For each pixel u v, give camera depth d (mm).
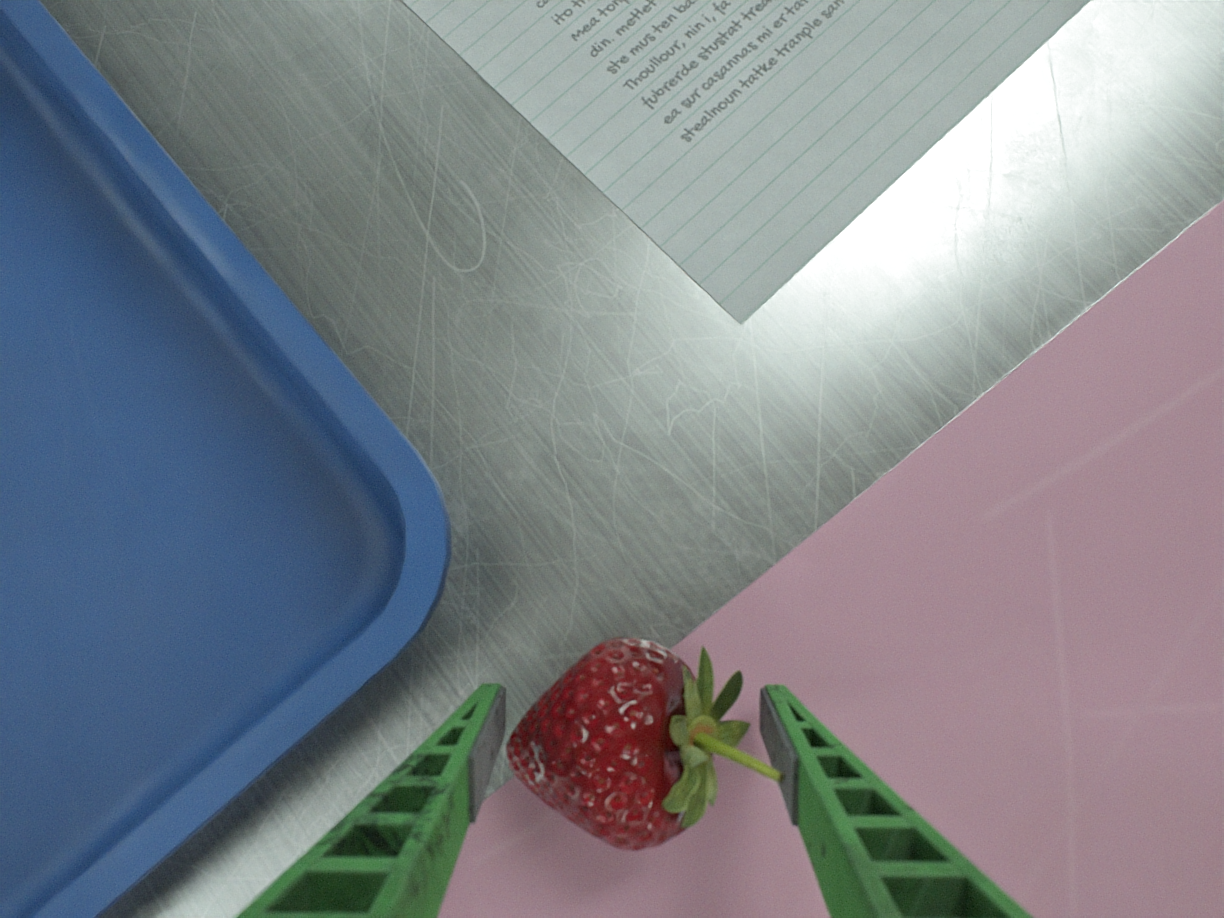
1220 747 161
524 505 179
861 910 91
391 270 192
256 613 173
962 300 185
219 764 137
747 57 199
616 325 187
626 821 132
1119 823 159
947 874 93
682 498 178
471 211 194
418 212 194
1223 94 193
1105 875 157
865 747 164
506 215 193
